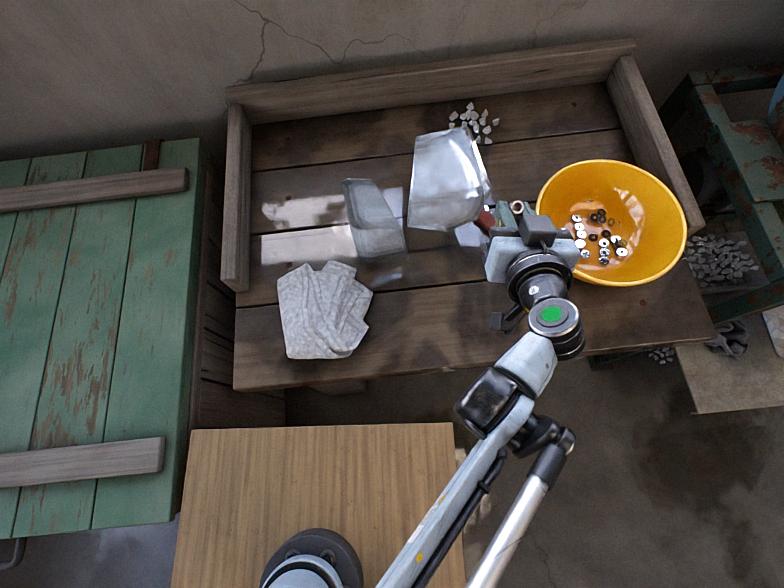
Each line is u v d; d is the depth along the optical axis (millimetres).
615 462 1318
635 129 813
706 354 1056
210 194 960
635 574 1210
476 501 291
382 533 628
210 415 837
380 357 718
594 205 771
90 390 743
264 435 689
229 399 938
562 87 907
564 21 836
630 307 723
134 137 1021
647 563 1218
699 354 1057
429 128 889
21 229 877
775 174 768
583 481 1304
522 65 838
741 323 1058
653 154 769
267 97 851
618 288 736
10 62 801
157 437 691
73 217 881
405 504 640
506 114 890
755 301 774
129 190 874
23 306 812
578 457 1330
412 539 286
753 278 1119
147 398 732
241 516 648
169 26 765
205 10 744
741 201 780
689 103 880
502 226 479
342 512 641
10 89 858
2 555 1330
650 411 1366
